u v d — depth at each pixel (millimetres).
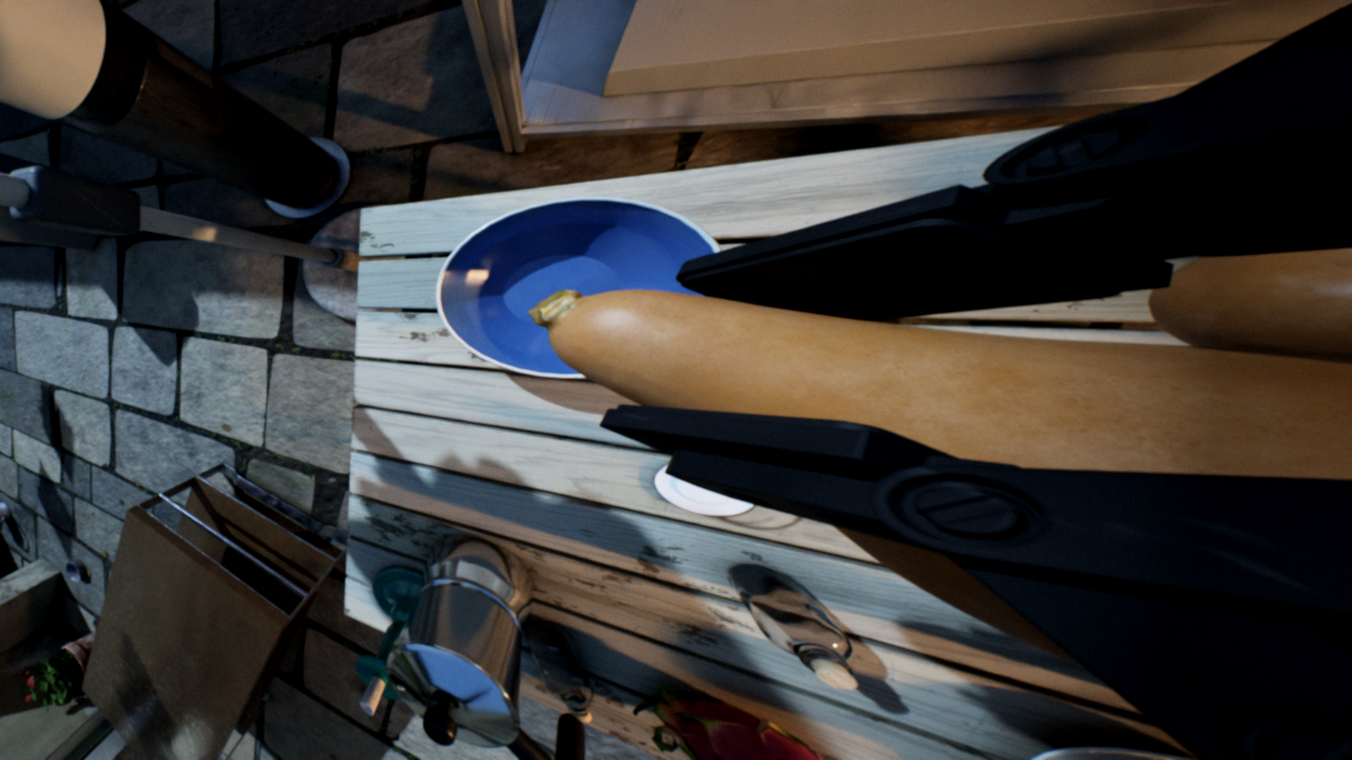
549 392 380
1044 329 241
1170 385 52
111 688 1444
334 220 1179
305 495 1430
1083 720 250
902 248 63
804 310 85
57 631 2501
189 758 1239
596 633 384
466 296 380
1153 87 493
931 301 70
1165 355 56
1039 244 56
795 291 80
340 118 1193
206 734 1179
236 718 1098
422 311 451
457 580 369
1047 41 495
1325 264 135
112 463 2052
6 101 598
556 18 783
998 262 59
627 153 864
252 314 1457
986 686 268
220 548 1459
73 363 2130
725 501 321
